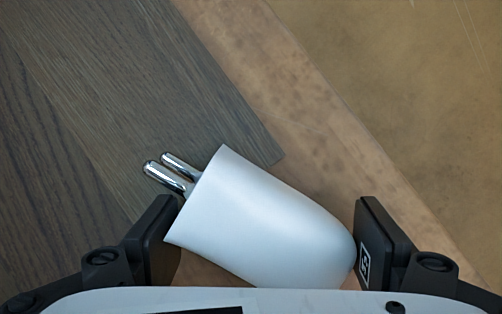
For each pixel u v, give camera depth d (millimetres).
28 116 175
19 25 180
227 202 115
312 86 174
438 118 1043
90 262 104
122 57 176
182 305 70
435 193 1024
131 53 176
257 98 175
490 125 1035
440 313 69
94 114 174
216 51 178
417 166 1033
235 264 118
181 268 169
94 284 90
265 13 179
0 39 180
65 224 170
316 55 1076
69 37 178
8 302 89
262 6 179
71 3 180
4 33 180
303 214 121
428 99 1050
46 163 173
